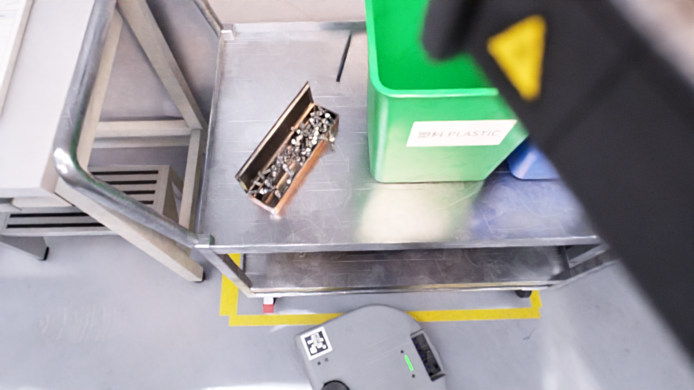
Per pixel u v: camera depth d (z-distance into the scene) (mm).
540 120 98
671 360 1153
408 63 710
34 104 551
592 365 1149
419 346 1073
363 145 798
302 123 774
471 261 1070
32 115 544
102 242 1305
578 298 1225
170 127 1267
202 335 1189
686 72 64
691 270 75
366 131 811
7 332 1195
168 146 1447
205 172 751
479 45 110
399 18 627
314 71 872
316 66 878
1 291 1243
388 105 523
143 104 1268
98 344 1180
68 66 578
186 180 1193
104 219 745
